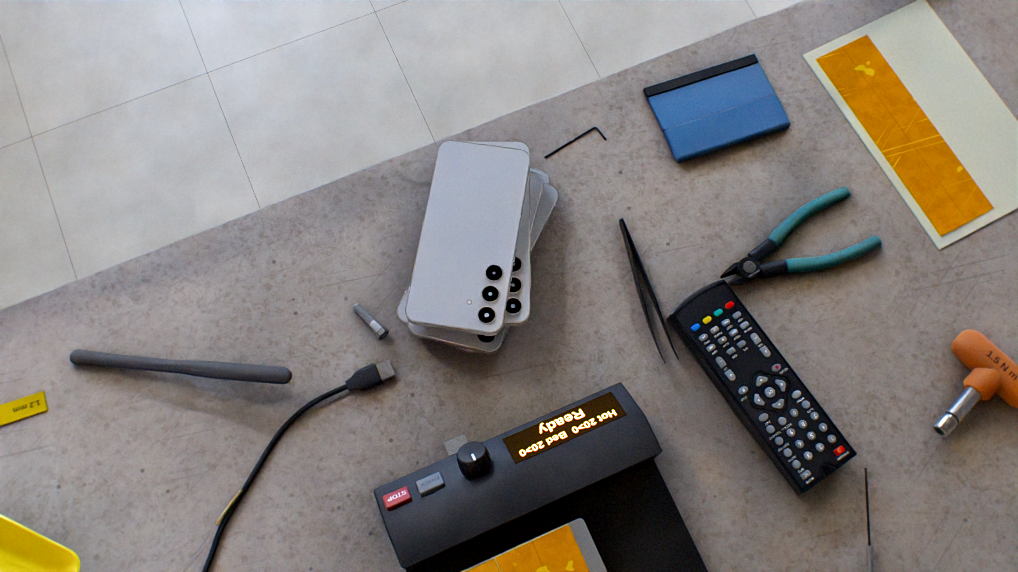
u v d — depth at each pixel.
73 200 1.557
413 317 0.683
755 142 0.777
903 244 0.752
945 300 0.738
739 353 0.700
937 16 0.817
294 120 1.610
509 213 0.709
